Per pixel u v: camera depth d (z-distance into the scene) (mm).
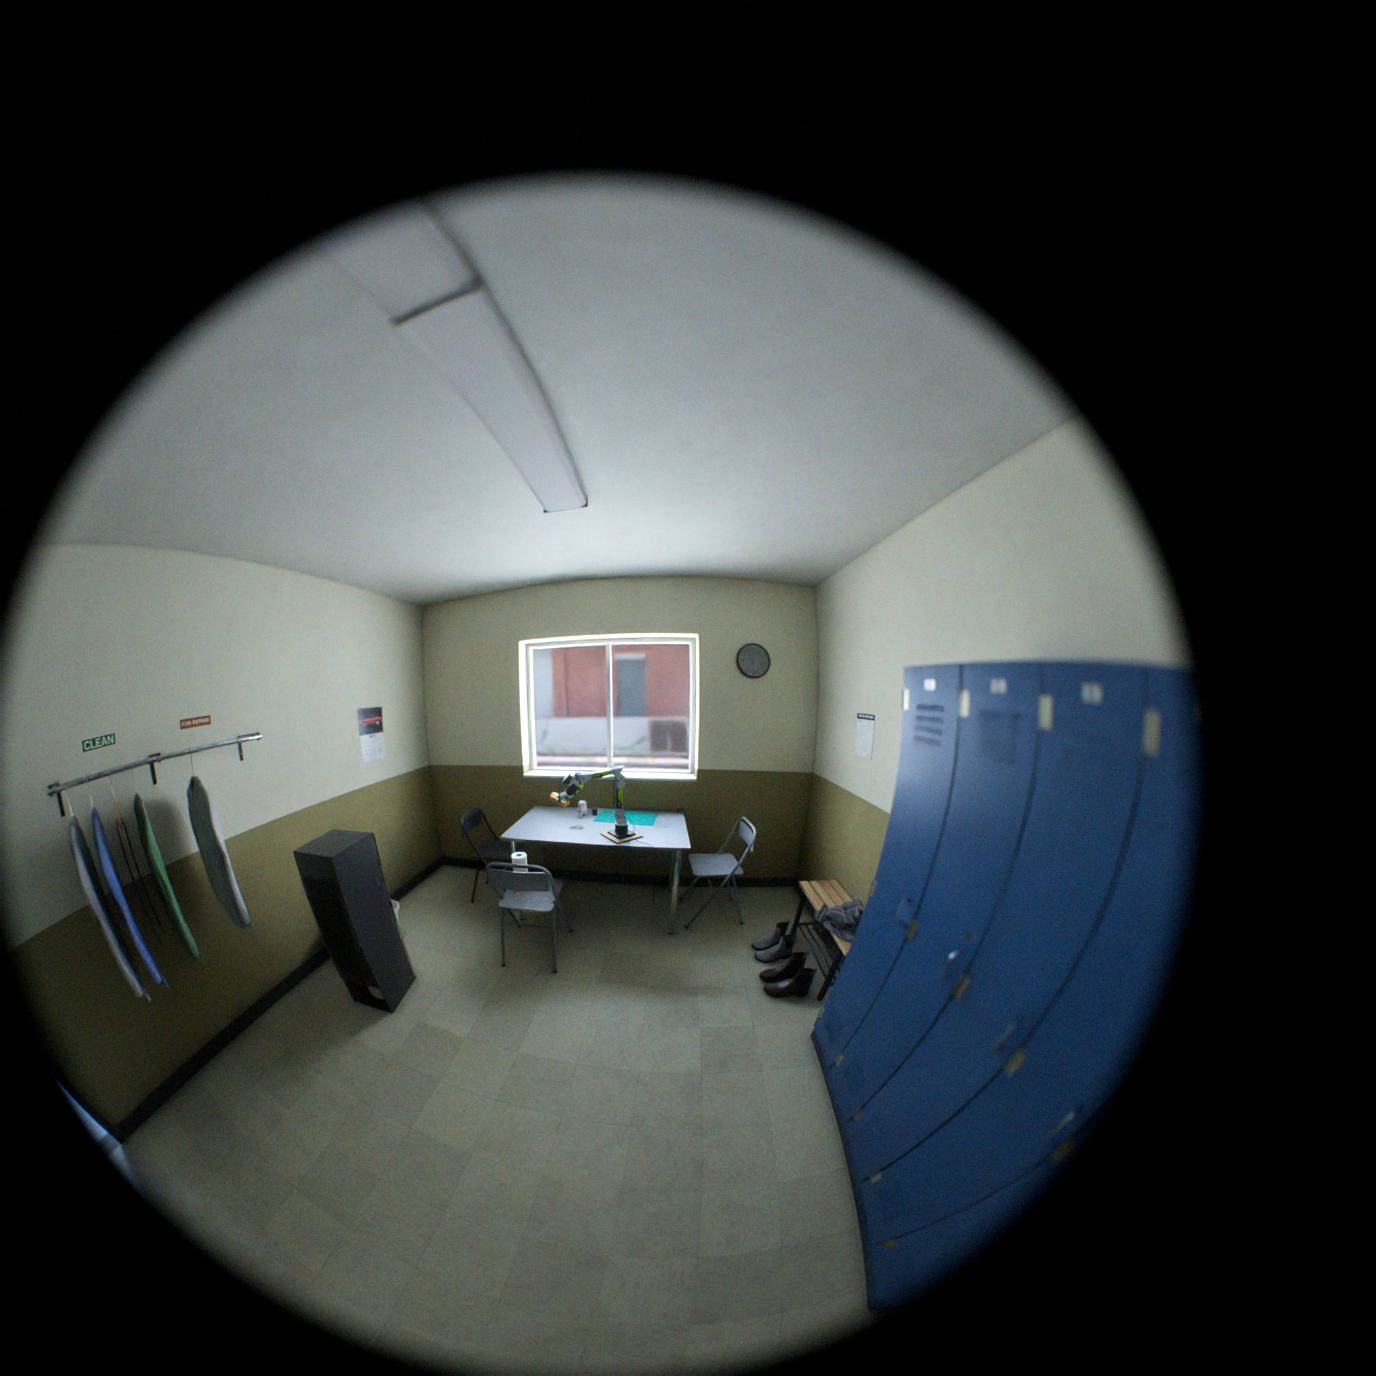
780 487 1031
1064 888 210
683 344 380
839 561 1622
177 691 807
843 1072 847
